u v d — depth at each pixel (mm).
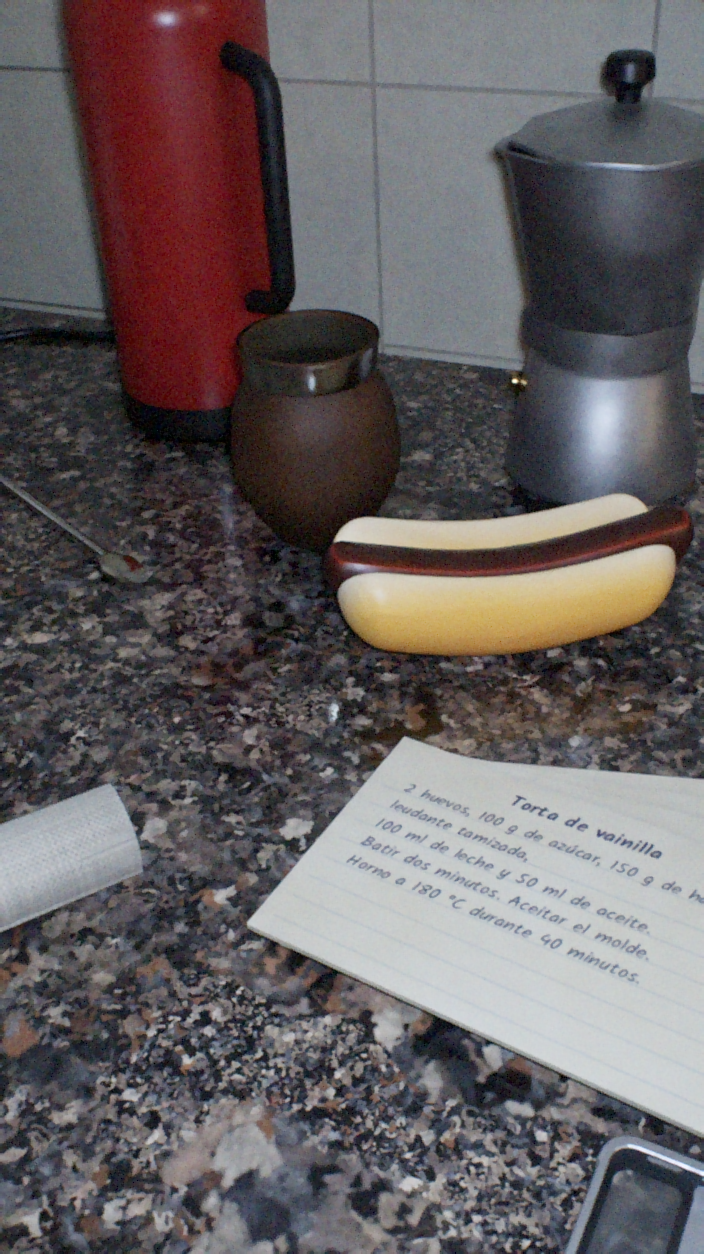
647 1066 340
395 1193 324
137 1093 352
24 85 753
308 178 718
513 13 625
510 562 493
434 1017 368
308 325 560
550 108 645
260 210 610
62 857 392
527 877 397
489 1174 328
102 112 572
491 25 632
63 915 406
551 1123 339
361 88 676
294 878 401
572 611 480
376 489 550
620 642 511
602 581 478
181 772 459
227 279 614
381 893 394
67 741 476
